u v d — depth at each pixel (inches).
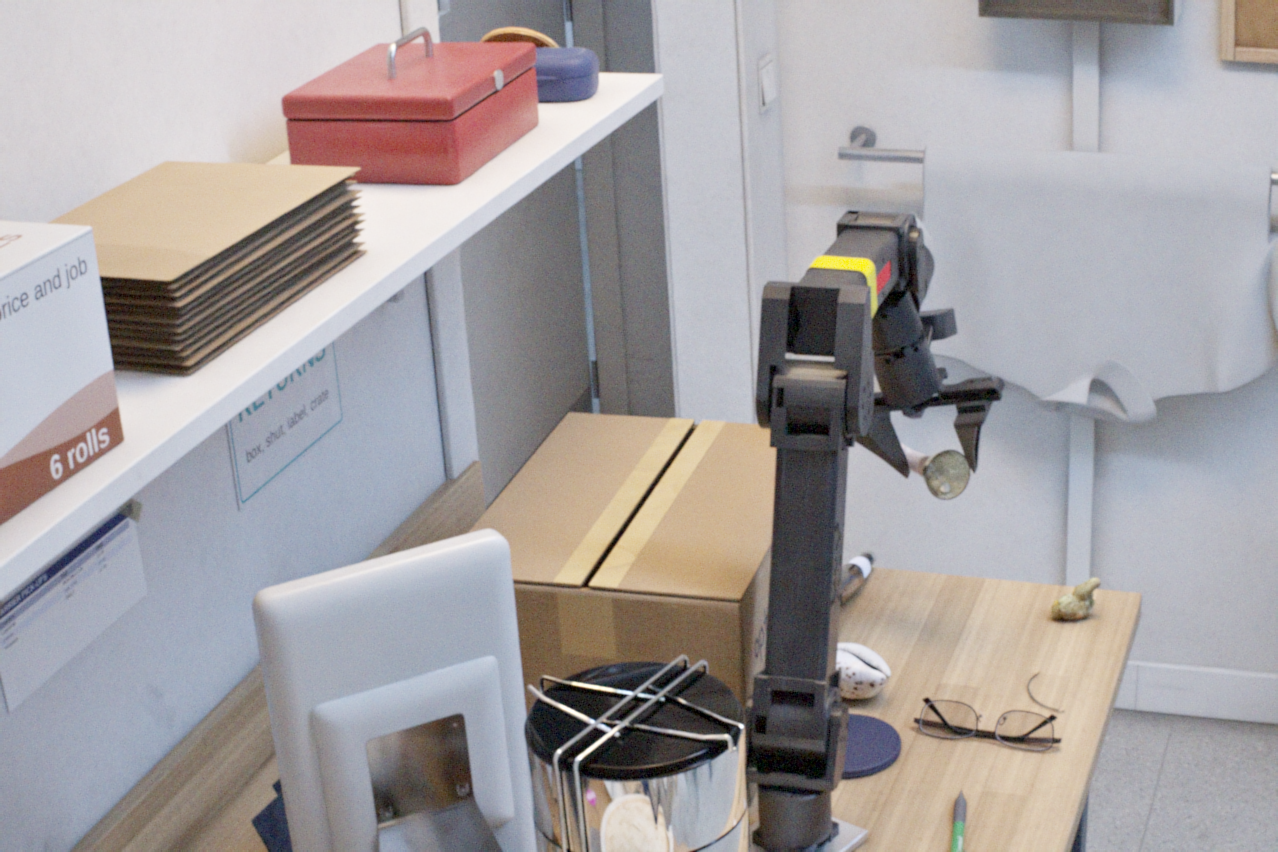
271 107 73.34
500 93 71.48
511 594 56.97
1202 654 137.56
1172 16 117.34
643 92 79.58
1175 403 131.45
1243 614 135.41
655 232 172.24
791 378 65.63
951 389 76.66
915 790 71.07
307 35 75.26
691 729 51.06
